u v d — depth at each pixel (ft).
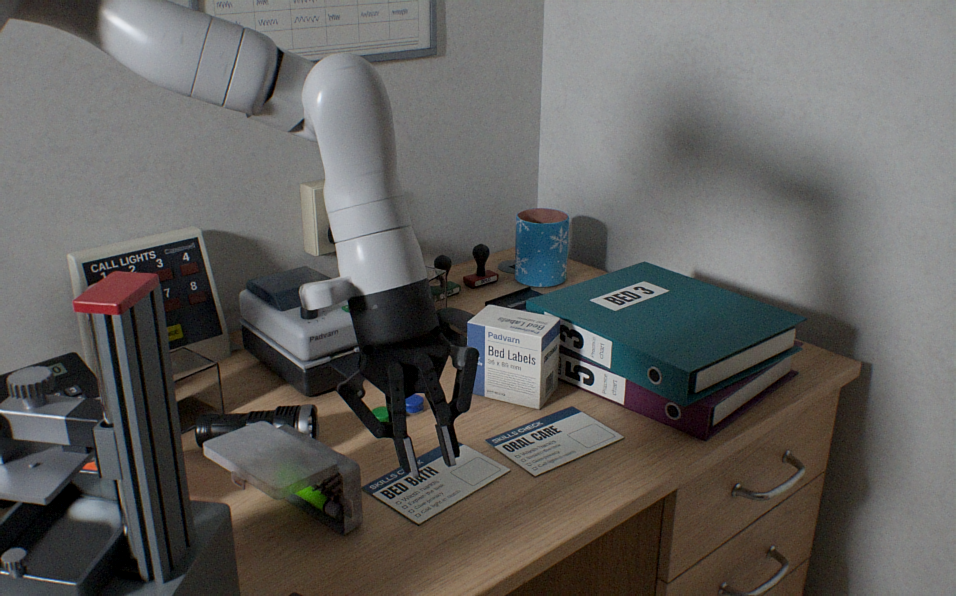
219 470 3.621
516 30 5.583
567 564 4.459
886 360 4.555
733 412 4.034
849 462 4.859
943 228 4.175
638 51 5.226
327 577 3.036
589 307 4.310
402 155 5.277
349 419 3.985
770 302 4.982
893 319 4.473
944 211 4.152
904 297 4.403
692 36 4.933
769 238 4.887
